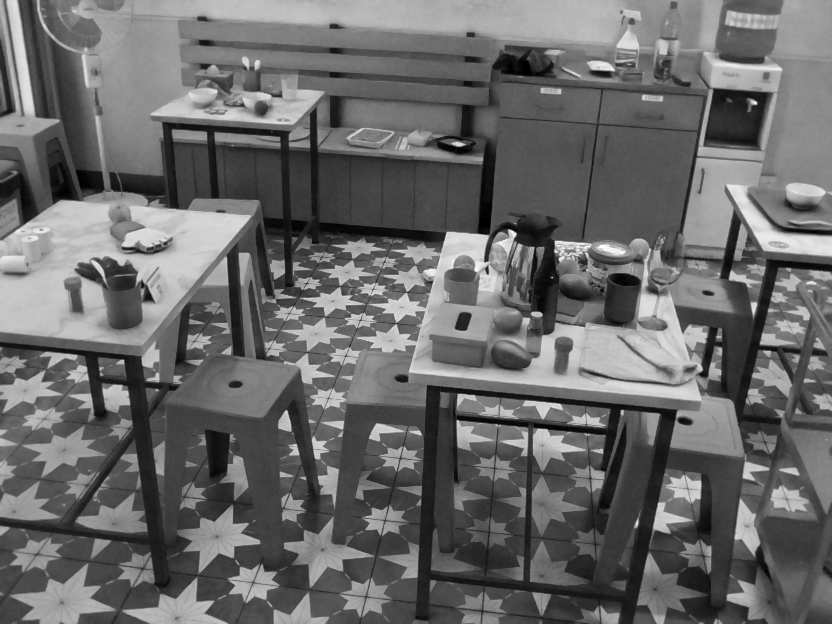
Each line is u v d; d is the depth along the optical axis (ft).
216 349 10.952
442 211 14.057
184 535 7.927
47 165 12.931
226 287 9.245
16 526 7.282
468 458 9.139
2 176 11.434
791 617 6.561
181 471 7.453
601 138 13.088
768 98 13.064
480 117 14.581
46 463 8.773
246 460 7.254
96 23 14.664
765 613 7.345
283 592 7.358
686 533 8.217
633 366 6.126
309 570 7.600
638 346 6.347
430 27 14.035
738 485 6.935
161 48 14.721
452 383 5.952
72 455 8.908
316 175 13.560
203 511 8.230
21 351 10.715
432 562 7.749
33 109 14.565
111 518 8.087
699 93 12.605
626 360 6.209
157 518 7.022
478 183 13.771
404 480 8.770
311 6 14.116
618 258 6.909
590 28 13.736
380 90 14.407
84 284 6.969
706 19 13.459
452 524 7.757
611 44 13.786
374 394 7.454
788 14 13.276
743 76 12.765
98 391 9.387
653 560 7.875
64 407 9.673
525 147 13.295
